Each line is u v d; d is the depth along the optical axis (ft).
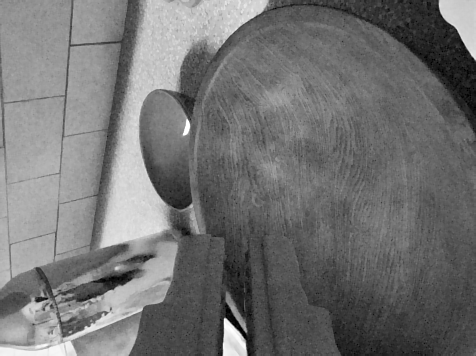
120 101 2.160
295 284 0.332
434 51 0.920
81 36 1.897
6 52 1.783
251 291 0.322
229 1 1.383
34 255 2.817
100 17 1.878
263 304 0.306
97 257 1.714
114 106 2.228
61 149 2.295
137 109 2.036
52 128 2.170
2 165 2.179
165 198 1.594
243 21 1.353
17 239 2.626
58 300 1.573
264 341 0.270
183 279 0.333
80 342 2.267
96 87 2.126
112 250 1.759
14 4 1.666
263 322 0.287
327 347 0.264
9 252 2.674
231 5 1.379
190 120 1.342
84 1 1.793
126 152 2.235
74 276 1.630
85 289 1.621
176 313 0.289
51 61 1.910
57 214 2.645
